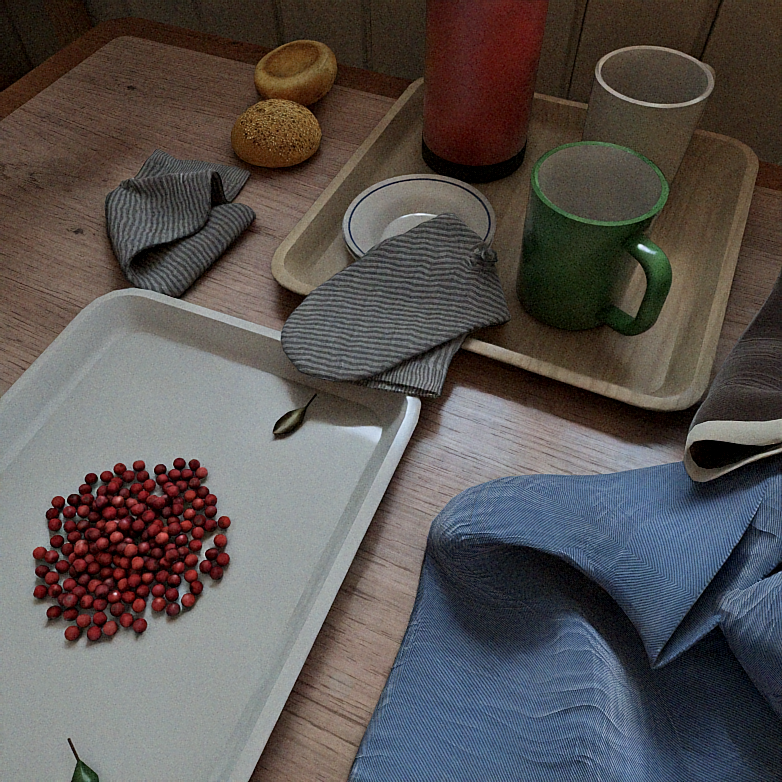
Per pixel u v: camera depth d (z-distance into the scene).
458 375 0.439
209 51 0.688
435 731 0.306
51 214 0.540
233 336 0.442
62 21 0.903
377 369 0.404
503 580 0.334
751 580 0.273
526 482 0.335
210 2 0.831
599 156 0.425
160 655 0.337
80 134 0.604
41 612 0.350
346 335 0.419
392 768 0.295
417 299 0.435
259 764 0.309
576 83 0.716
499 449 0.406
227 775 0.292
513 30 0.453
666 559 0.293
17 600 0.354
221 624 0.345
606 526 0.312
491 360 0.446
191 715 0.320
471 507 0.333
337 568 0.341
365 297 0.438
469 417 0.420
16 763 0.309
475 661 0.326
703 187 0.544
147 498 0.379
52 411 0.424
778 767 0.260
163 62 0.675
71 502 0.381
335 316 0.431
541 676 0.302
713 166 0.556
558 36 0.687
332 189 0.519
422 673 0.327
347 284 0.443
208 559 0.361
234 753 0.304
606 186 0.439
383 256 0.444
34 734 0.316
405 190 0.510
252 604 0.351
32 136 0.603
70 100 0.637
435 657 0.332
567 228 0.386
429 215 0.510
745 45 0.623
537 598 0.323
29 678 0.331
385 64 0.794
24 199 0.552
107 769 0.307
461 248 0.443
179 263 0.483
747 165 0.529
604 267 0.403
